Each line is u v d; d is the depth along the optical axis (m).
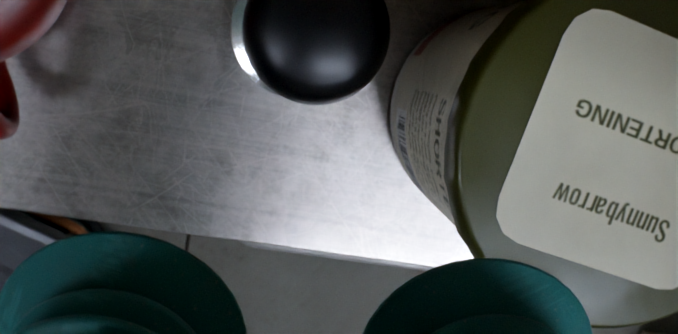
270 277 1.279
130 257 0.086
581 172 0.220
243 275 1.270
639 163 0.223
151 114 0.315
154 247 0.087
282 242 0.337
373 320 0.093
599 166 0.221
